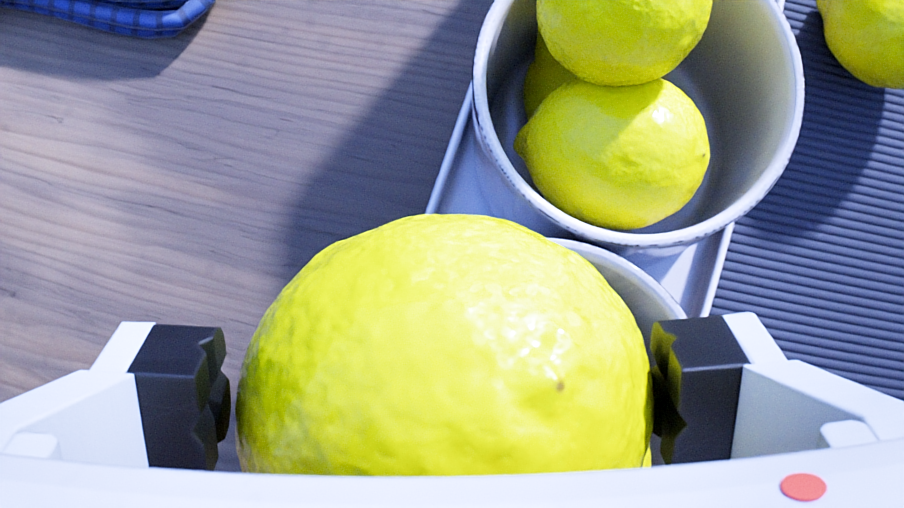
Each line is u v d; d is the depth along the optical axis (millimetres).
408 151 443
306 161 443
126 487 76
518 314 110
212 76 459
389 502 75
